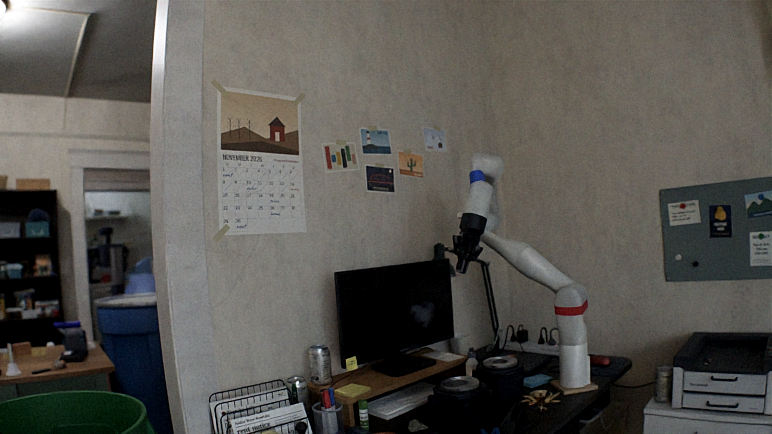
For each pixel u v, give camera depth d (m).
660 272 1.696
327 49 1.624
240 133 1.366
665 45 1.643
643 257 1.752
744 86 1.418
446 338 1.648
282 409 1.174
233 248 1.323
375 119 1.752
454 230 2.005
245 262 1.345
